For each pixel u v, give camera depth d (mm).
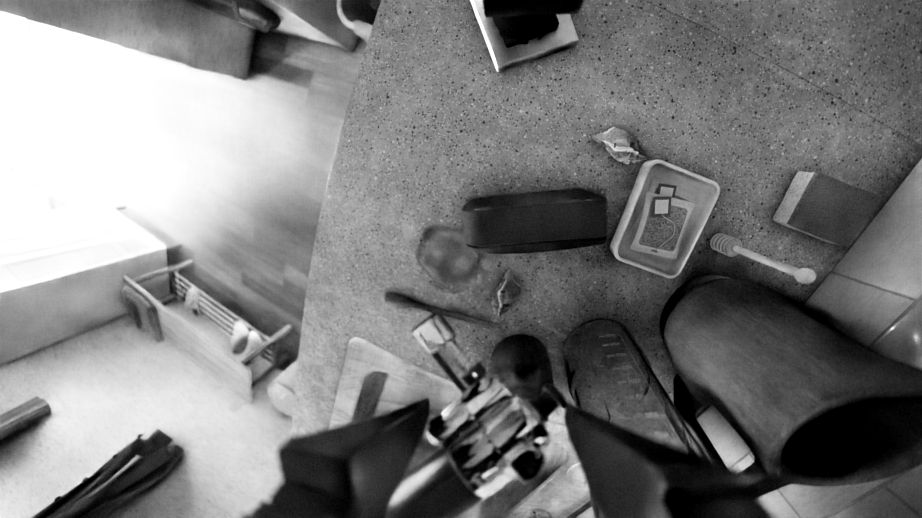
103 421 1006
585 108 256
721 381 184
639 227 258
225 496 1001
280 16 897
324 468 77
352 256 365
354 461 79
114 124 1654
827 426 155
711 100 223
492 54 249
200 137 1475
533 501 435
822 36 181
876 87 180
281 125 1323
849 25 173
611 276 297
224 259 1707
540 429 123
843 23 174
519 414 128
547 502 428
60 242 1275
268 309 1725
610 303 305
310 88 1232
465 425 130
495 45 246
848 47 178
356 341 402
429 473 124
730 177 237
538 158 281
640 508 67
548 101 262
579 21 232
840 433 146
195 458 1072
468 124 287
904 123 180
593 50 237
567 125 265
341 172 335
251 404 1434
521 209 208
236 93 1331
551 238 209
